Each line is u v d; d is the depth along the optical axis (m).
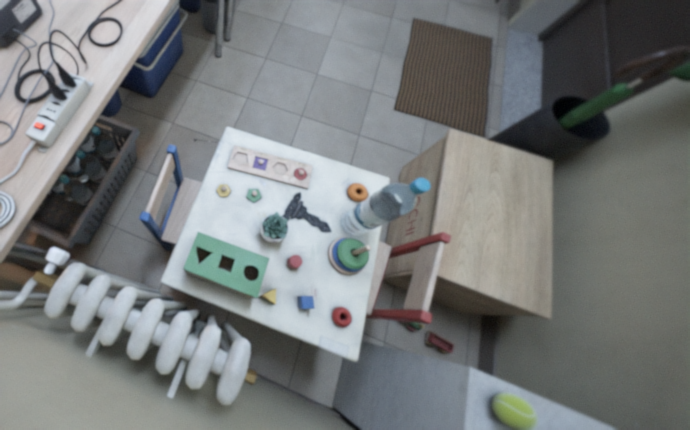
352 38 1.835
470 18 1.891
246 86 1.705
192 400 0.571
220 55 1.770
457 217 1.042
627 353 0.802
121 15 0.849
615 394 0.795
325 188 0.955
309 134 1.587
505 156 1.128
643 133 0.958
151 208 0.897
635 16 1.336
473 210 1.051
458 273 0.973
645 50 1.242
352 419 0.986
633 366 0.782
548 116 1.065
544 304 0.938
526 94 1.674
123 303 0.533
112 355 0.626
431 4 1.939
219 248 0.778
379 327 1.245
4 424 0.280
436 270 0.822
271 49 1.806
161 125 1.613
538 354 1.007
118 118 1.631
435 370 0.736
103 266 1.342
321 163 0.988
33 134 0.665
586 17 1.569
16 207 0.641
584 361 0.883
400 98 1.659
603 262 0.930
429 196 1.151
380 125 1.605
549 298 0.944
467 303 1.113
